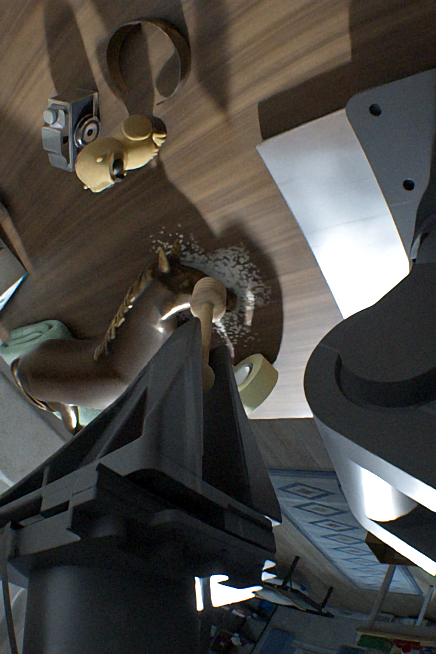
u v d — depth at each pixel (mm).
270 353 336
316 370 126
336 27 154
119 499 86
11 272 430
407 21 135
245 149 228
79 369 352
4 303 498
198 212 276
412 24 135
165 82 218
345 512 2332
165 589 97
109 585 91
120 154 214
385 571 2801
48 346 371
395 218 191
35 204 356
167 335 326
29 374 366
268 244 266
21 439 816
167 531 92
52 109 226
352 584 3412
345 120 179
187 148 245
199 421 124
